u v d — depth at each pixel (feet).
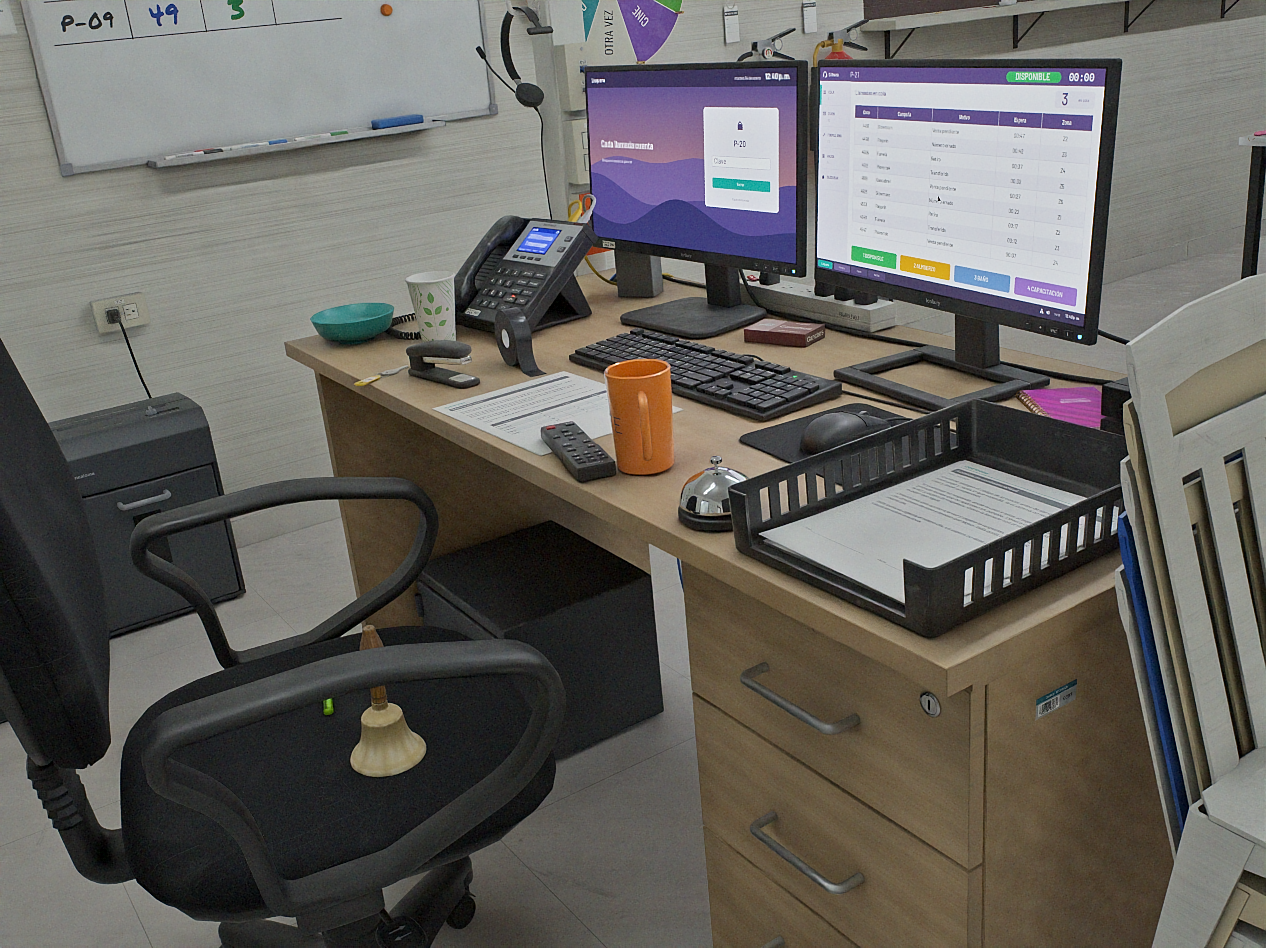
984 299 4.877
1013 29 14.243
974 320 5.230
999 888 3.582
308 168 10.129
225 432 10.290
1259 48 17.007
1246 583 3.291
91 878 4.430
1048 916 3.775
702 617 4.307
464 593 7.177
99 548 8.910
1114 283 16.343
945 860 3.556
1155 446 3.057
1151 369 3.039
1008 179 4.653
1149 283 16.183
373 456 7.378
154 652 8.914
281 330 10.340
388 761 4.387
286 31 9.724
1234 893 3.096
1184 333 3.123
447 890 5.688
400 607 7.738
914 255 5.183
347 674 3.695
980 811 3.438
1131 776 3.844
